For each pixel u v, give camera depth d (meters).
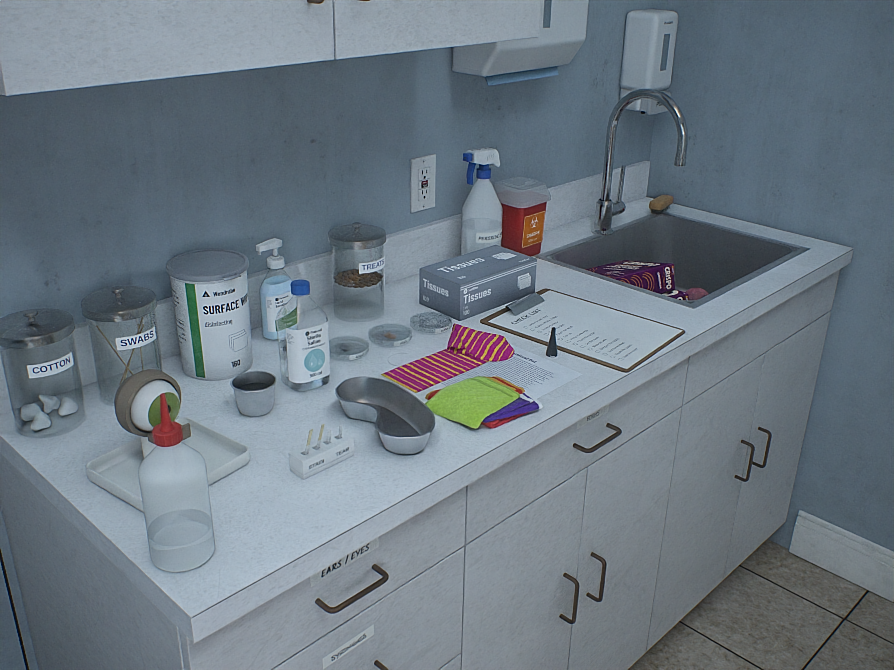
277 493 1.179
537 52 1.825
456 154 1.920
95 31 1.000
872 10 1.979
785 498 2.418
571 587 1.654
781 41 2.139
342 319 1.695
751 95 2.229
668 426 1.742
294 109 1.585
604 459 1.592
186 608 0.980
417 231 1.880
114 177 1.383
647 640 2.015
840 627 2.256
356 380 1.396
